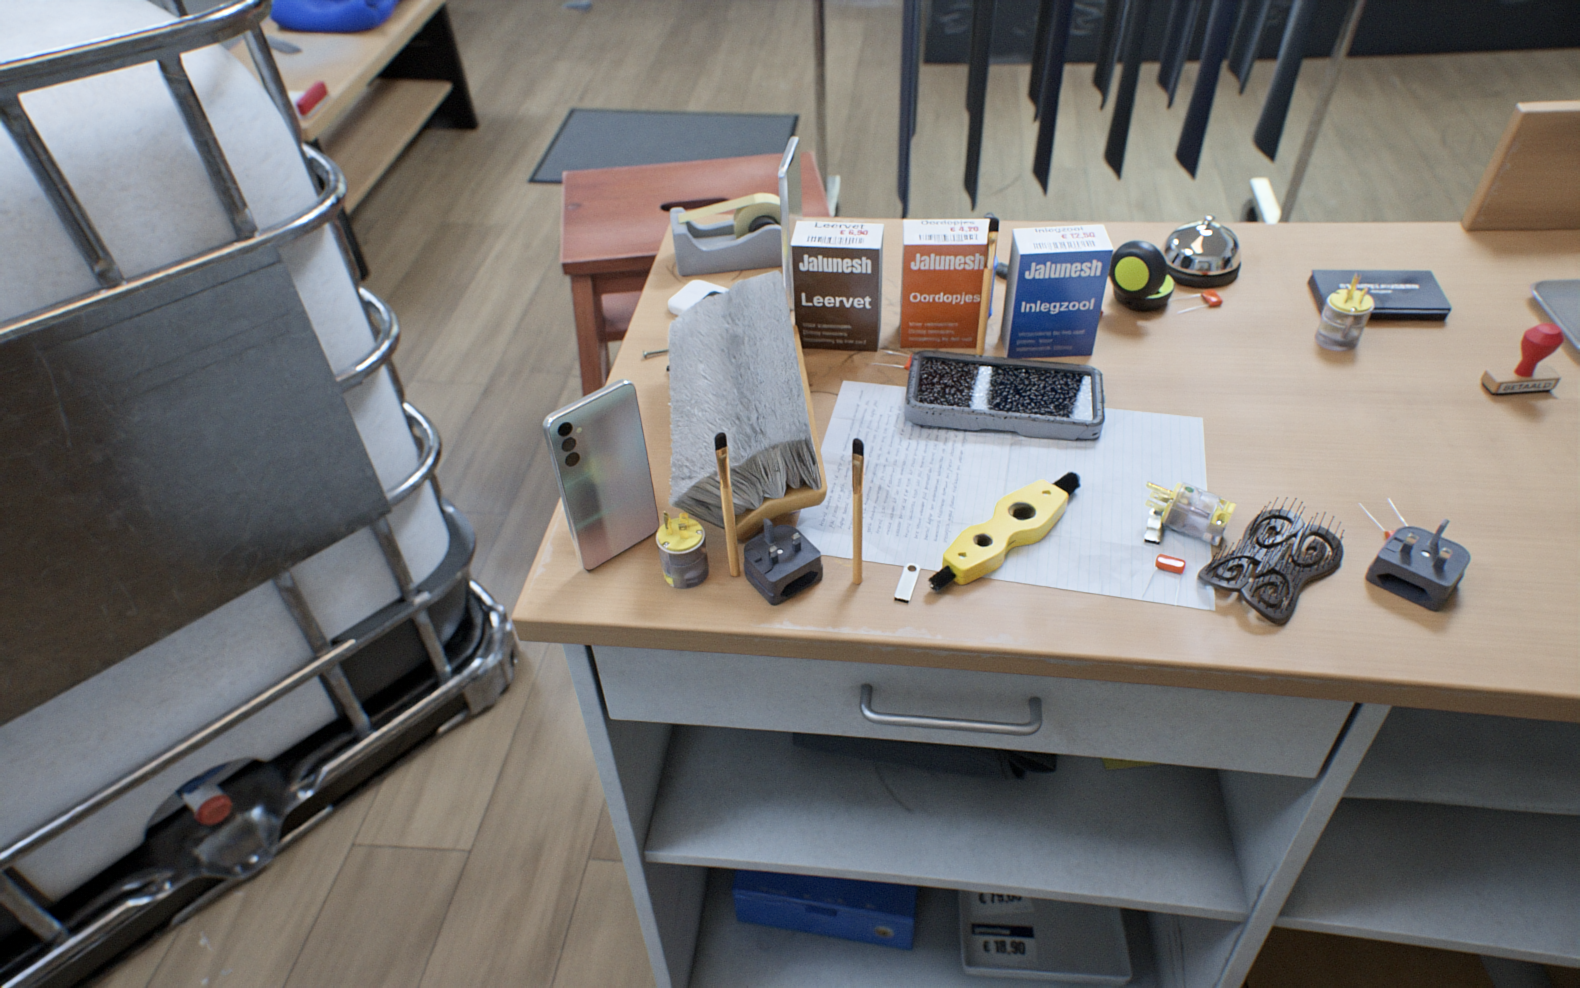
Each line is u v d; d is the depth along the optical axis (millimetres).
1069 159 3416
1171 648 812
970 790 1214
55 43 1180
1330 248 1207
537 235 3174
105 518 1290
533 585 877
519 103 3831
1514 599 841
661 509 938
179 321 1243
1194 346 1087
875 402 1037
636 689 953
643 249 1813
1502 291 1133
